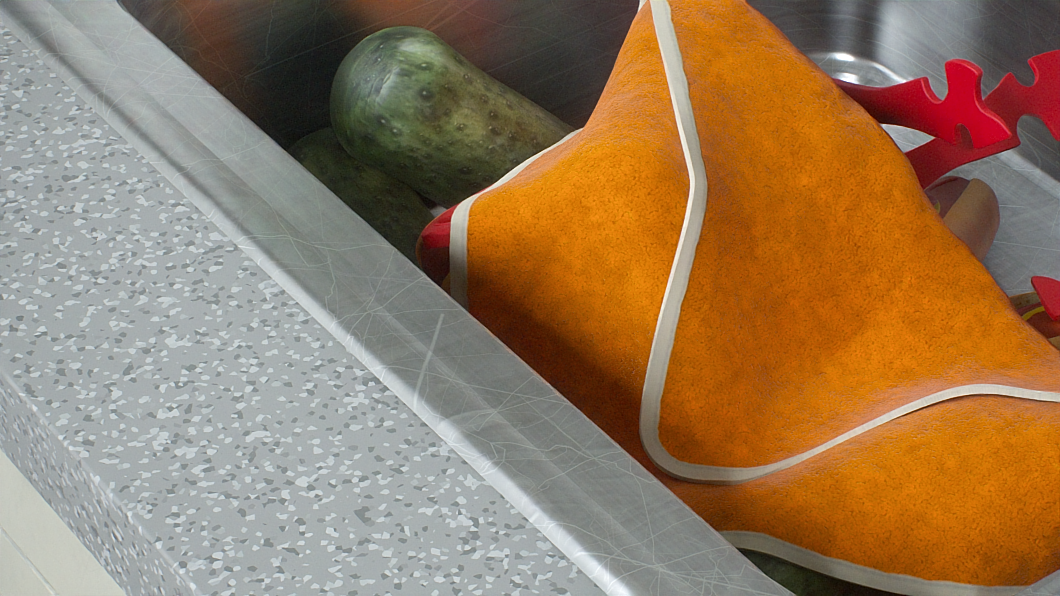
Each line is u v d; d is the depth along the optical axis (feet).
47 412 2.912
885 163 3.589
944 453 3.252
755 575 2.677
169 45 3.721
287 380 2.936
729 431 3.393
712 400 3.402
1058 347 3.672
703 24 3.630
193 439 2.871
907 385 3.489
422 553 2.729
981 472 3.234
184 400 2.918
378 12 3.903
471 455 2.825
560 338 3.499
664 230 3.423
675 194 3.427
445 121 3.718
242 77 3.822
